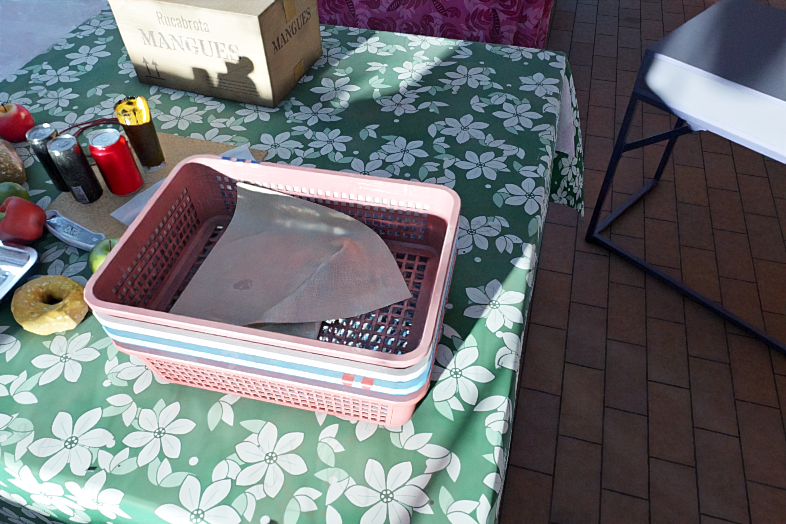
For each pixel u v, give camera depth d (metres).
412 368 0.664
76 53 1.547
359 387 0.693
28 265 0.985
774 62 1.530
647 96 1.663
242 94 1.346
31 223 1.020
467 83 1.407
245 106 1.356
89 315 0.945
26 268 0.980
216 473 0.763
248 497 0.741
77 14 1.712
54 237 1.071
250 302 0.837
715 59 1.546
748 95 1.458
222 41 1.256
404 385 0.683
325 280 0.837
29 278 1.003
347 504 0.733
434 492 0.740
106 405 0.833
